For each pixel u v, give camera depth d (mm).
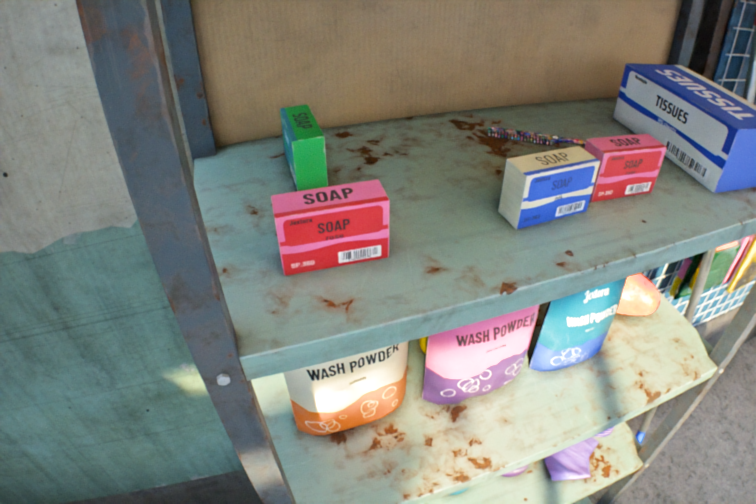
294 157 458
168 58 501
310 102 575
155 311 708
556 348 696
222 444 978
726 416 1580
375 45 557
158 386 809
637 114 601
